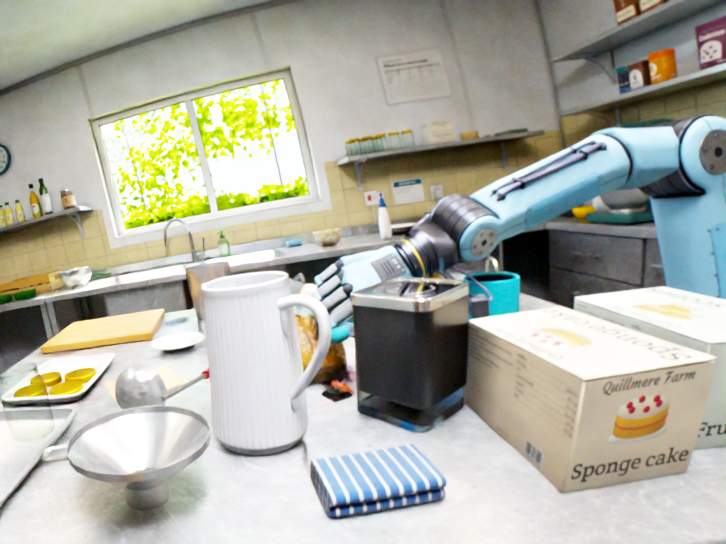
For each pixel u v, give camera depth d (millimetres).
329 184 2234
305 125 2209
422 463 286
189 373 731
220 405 444
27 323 3442
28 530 406
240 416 421
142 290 2374
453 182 1873
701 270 241
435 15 1607
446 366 338
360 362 417
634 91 813
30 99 2881
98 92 2670
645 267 782
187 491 403
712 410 147
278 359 394
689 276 256
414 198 2013
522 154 1611
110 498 428
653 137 240
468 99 1681
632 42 849
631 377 164
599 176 283
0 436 660
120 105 2639
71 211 2744
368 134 2037
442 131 1695
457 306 330
